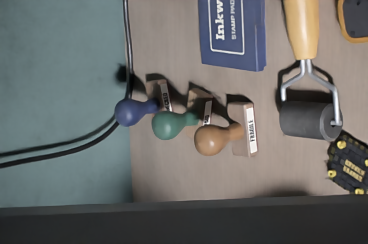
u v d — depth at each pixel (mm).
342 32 567
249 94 691
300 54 598
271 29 650
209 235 67
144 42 801
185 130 754
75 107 816
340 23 567
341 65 599
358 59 584
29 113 776
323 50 610
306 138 647
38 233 69
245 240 66
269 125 679
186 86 762
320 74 618
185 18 738
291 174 671
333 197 77
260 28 647
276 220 70
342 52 595
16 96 761
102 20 816
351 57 589
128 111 745
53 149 808
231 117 694
